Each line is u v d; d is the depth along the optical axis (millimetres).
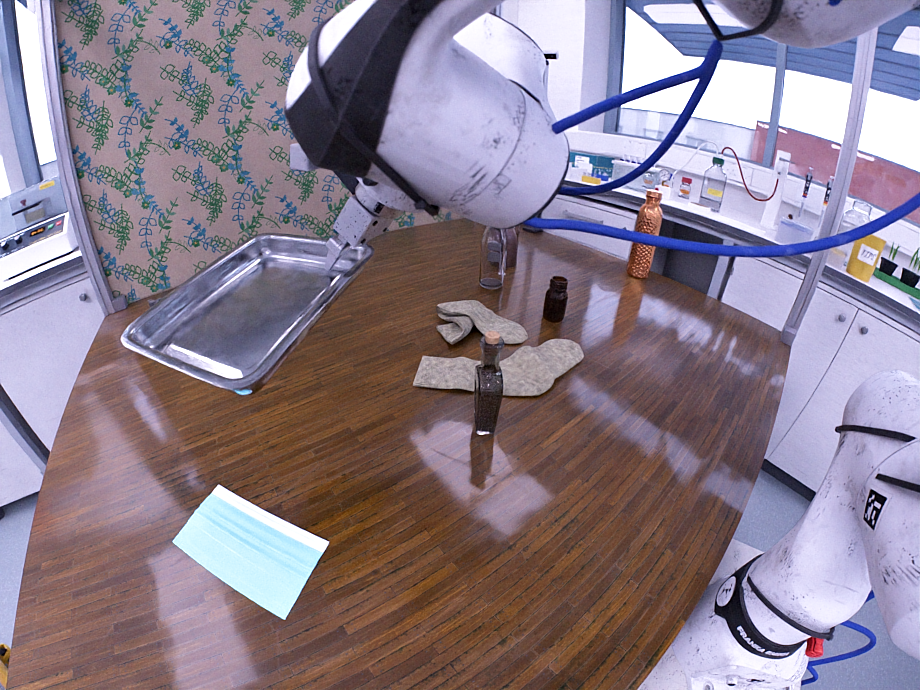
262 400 496
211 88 690
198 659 182
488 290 841
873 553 97
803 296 616
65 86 412
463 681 205
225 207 886
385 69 116
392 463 413
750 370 568
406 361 594
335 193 1092
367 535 328
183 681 159
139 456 369
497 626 249
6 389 587
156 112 624
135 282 787
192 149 743
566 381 552
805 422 866
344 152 146
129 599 206
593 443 439
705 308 803
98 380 495
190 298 302
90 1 338
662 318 745
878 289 573
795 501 921
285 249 400
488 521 347
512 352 621
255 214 957
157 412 448
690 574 267
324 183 1051
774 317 909
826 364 771
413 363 589
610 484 381
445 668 215
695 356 612
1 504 595
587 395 522
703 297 864
